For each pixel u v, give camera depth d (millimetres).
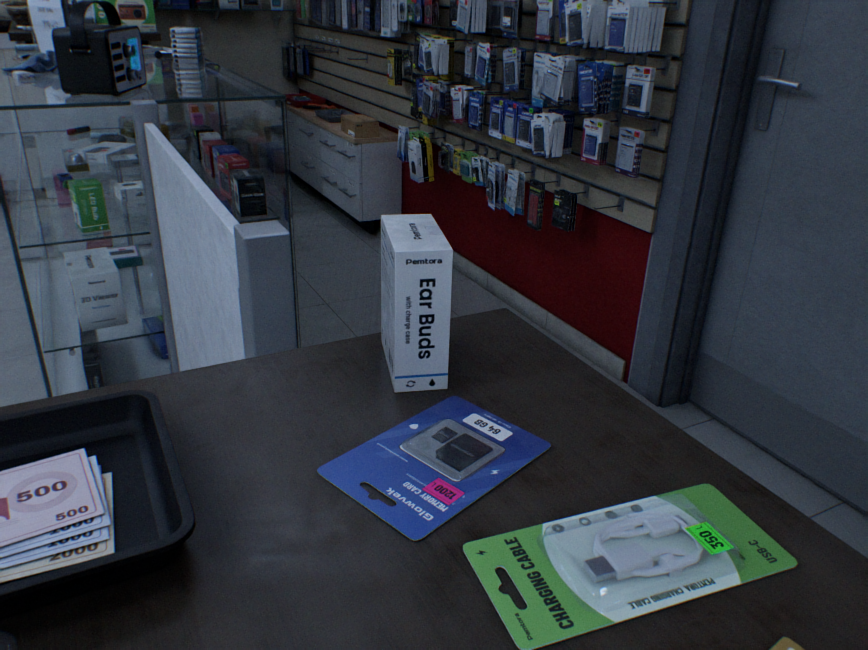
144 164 1561
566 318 2697
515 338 608
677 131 2045
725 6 1825
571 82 2168
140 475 420
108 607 335
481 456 448
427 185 3541
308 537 382
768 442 2082
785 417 2014
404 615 336
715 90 1898
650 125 2117
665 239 2161
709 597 352
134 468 426
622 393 529
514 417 495
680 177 2066
